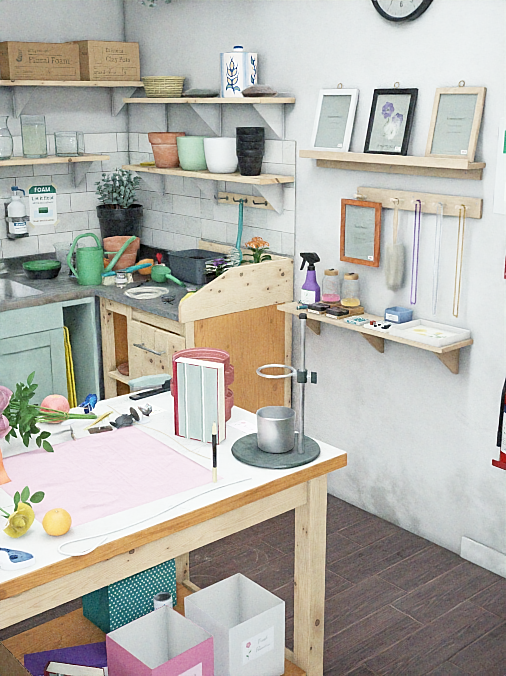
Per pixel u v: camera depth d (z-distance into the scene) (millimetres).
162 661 2287
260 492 2011
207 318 3576
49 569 1670
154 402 2552
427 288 3293
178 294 3858
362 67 3340
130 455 2174
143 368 3779
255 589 2357
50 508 1895
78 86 4419
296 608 2317
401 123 3205
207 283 3676
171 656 2284
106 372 4081
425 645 2849
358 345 3628
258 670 2255
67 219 4526
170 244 4539
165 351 3618
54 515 1759
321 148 3490
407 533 3579
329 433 3866
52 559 1686
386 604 3080
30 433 2317
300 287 3839
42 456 2170
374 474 3695
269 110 3661
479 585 3197
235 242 4121
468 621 2978
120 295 3842
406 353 3433
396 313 3327
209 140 3840
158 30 4295
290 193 3768
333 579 3240
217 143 3828
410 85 3182
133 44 4308
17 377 3829
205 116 3988
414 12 3066
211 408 2217
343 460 2186
